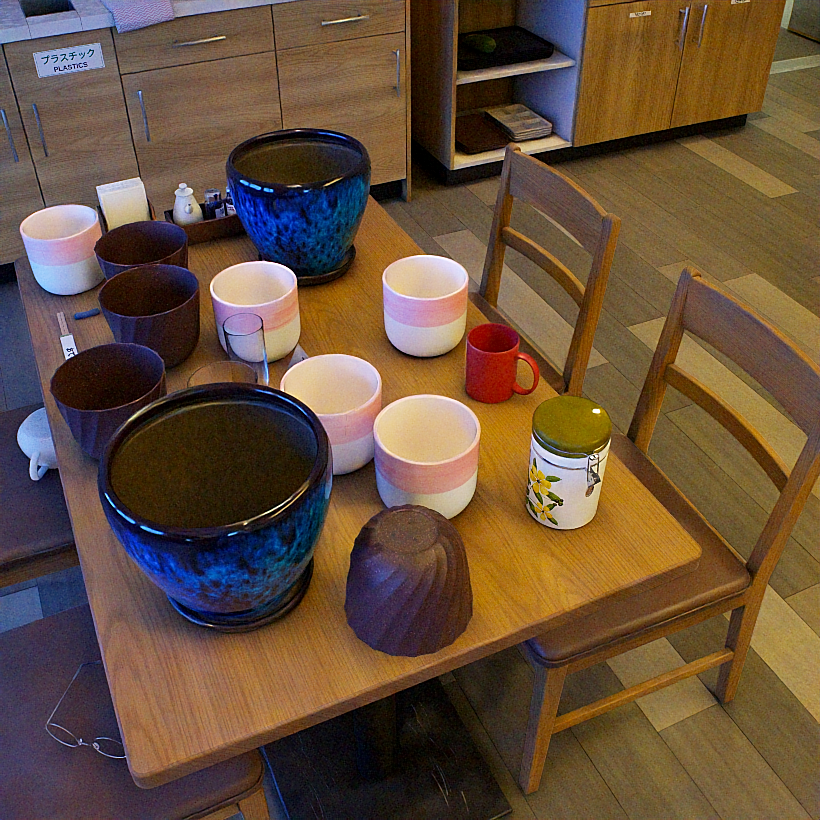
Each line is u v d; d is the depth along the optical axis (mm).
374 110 3203
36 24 2553
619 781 1669
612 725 1761
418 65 3506
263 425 1114
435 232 3307
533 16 3653
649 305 2925
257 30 2861
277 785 1650
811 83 4540
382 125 3252
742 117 4063
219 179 3108
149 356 1300
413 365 1479
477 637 1064
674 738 1737
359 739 1578
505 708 1793
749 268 3106
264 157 1688
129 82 2787
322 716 1001
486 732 1755
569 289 1909
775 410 2509
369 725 1529
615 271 3090
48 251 1575
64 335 1543
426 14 3321
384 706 1501
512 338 1395
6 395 2578
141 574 1140
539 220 3376
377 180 3379
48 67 2659
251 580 954
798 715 1770
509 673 1856
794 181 3643
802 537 2140
